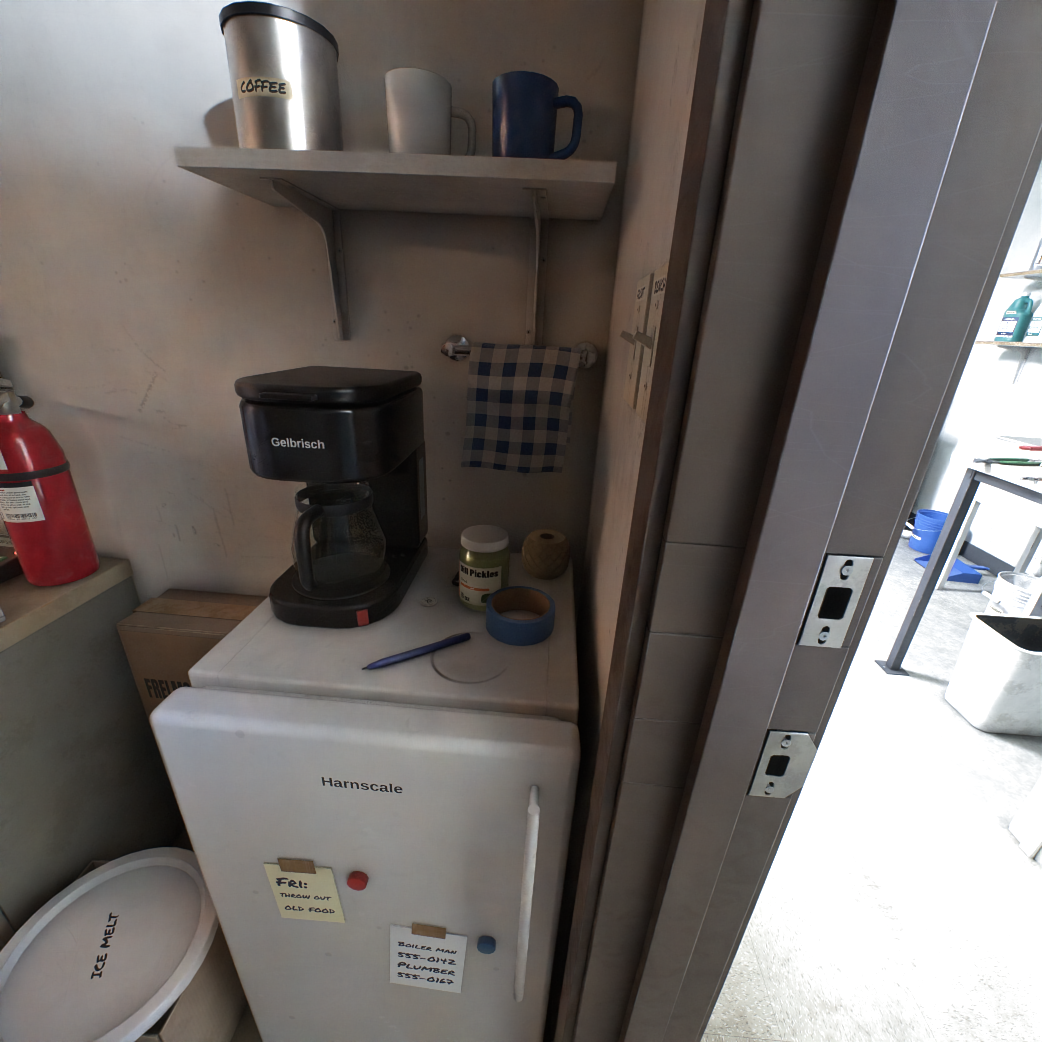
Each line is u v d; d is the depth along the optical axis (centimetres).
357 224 72.3
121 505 93.4
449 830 52.5
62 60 66.5
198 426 86.2
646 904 45.0
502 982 63.7
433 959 62.3
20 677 78.6
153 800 109.0
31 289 78.8
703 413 27.4
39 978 70.8
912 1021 91.9
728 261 24.4
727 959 47.6
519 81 52.7
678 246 27.6
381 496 74.4
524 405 73.6
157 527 94.8
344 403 53.6
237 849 56.3
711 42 23.5
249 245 74.3
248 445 56.6
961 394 313.9
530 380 72.1
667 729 36.5
